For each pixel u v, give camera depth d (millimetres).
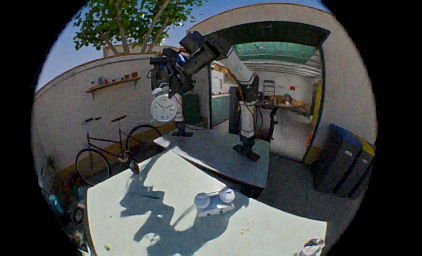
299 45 669
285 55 1281
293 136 2062
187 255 123
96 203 188
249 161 532
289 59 1455
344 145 285
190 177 433
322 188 518
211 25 1338
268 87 6011
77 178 610
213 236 188
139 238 143
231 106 1753
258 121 1422
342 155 306
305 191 699
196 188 375
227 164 530
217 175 506
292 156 1399
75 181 533
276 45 1019
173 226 217
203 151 656
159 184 386
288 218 171
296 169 1100
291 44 767
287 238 103
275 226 167
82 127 790
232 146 690
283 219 178
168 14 1867
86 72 603
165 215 253
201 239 179
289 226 141
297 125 2742
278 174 1129
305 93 4130
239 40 1179
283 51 1156
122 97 1294
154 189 357
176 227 215
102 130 1122
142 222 206
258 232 170
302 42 544
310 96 3845
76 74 446
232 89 1622
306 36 368
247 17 852
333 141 497
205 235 192
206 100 2243
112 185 321
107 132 1206
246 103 422
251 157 547
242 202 295
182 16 2122
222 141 761
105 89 1006
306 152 1106
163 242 155
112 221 157
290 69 3222
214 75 2911
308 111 4239
